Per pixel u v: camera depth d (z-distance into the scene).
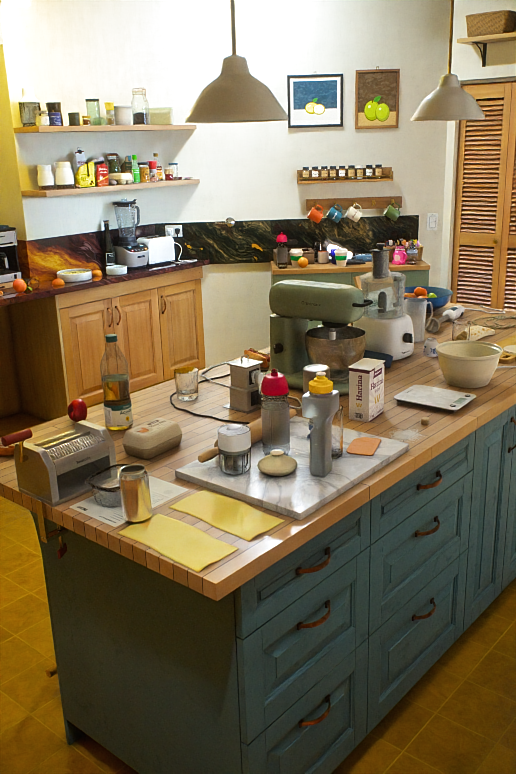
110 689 2.047
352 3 4.995
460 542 2.439
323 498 1.779
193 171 5.308
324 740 1.985
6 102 4.443
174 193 5.352
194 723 1.824
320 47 5.074
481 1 4.884
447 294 3.730
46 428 2.328
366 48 5.081
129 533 1.683
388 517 2.030
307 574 1.774
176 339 5.439
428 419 2.260
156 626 1.823
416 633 2.308
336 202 5.374
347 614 1.970
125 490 1.700
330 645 1.926
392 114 5.205
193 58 5.082
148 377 5.298
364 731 2.154
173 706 1.865
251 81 1.962
